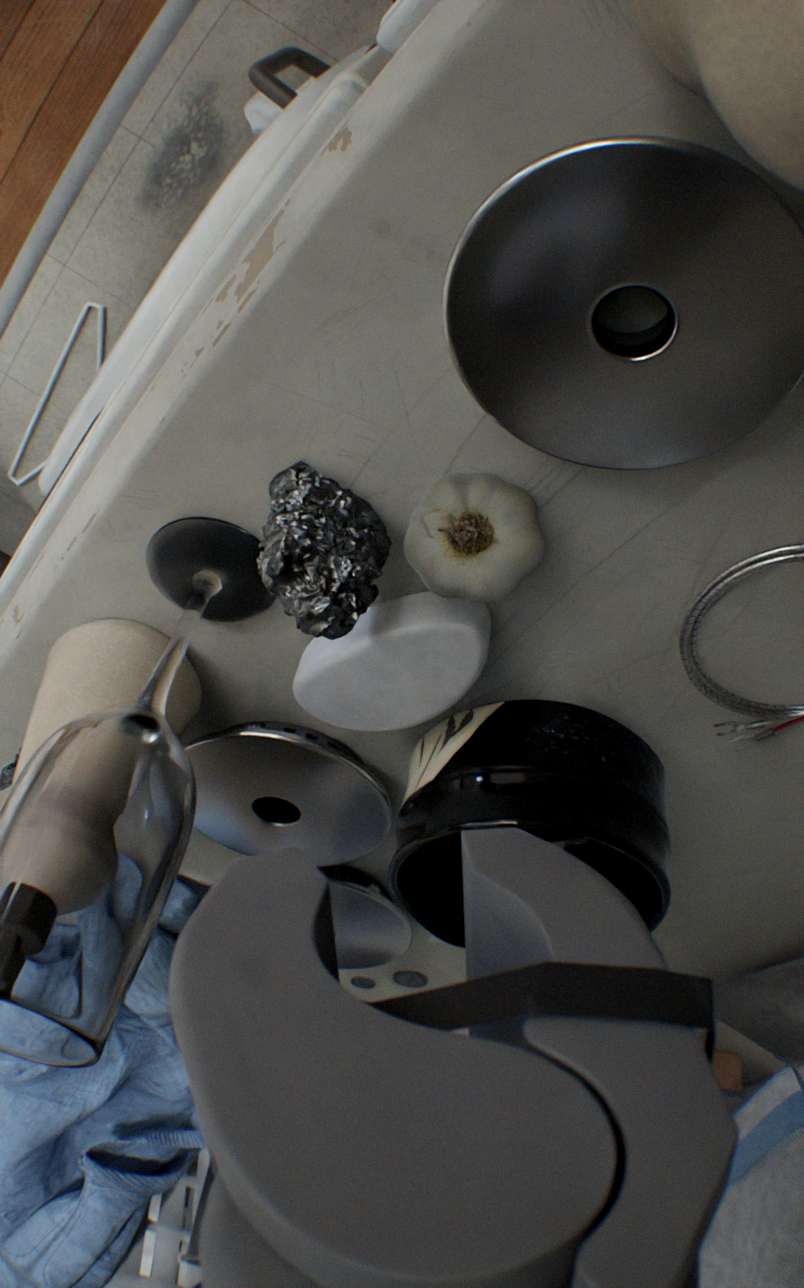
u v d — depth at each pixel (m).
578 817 0.365
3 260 1.261
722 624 0.386
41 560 0.429
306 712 0.460
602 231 0.259
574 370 0.290
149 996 0.596
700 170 0.243
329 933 0.175
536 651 0.411
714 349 0.278
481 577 0.335
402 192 0.284
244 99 1.070
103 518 0.394
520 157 0.271
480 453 0.347
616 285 0.269
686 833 0.486
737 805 0.465
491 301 0.280
